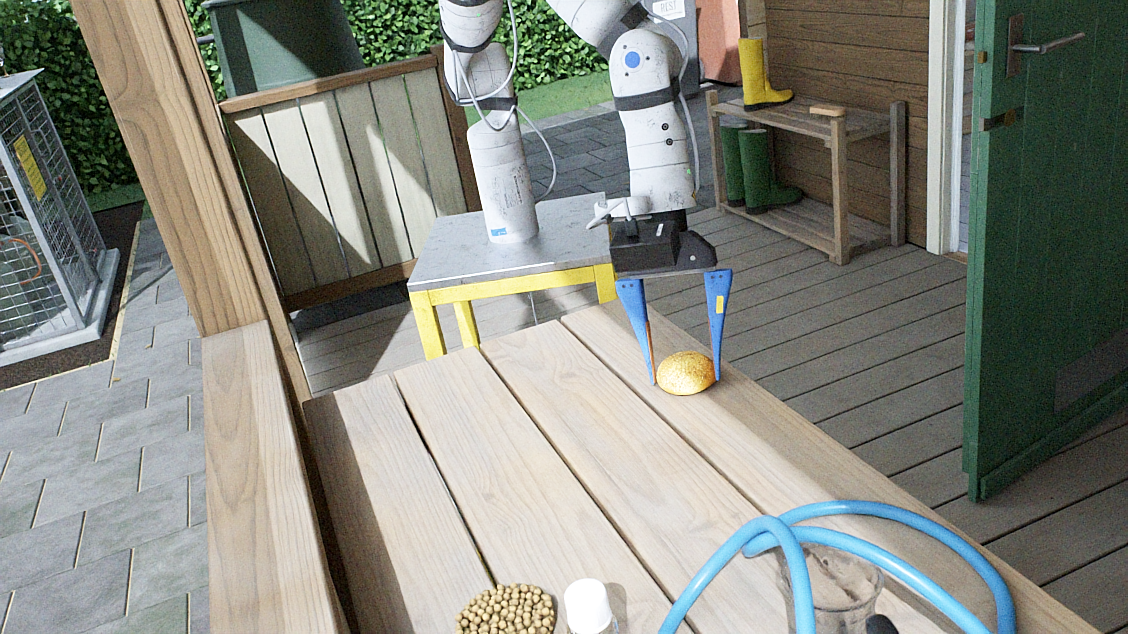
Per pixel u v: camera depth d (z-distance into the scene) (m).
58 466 2.961
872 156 3.487
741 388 1.050
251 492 0.821
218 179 1.130
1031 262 1.878
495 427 1.063
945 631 0.684
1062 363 2.068
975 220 1.772
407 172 3.523
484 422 1.078
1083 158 1.869
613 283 1.436
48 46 6.372
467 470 0.990
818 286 3.224
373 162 3.460
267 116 3.259
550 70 7.811
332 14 3.513
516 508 0.912
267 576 0.706
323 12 3.471
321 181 3.633
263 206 3.362
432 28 7.211
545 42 7.617
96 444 3.057
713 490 0.886
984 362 1.893
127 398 3.347
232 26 3.397
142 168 1.091
